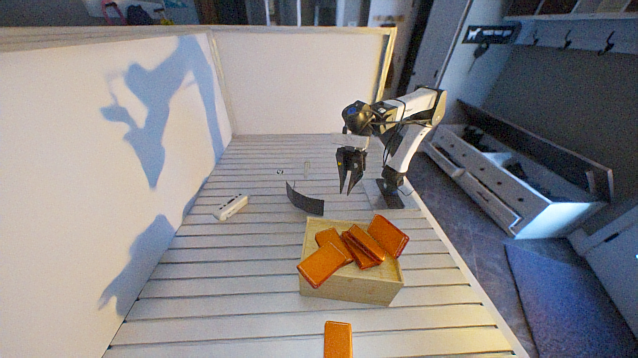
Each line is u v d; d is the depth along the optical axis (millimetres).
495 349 481
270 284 595
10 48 305
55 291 378
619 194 1502
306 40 1061
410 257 669
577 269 1553
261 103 1259
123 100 530
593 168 1382
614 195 1526
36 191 354
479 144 2422
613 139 1524
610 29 1518
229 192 914
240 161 1120
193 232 738
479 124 2518
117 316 501
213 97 1073
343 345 469
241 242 707
